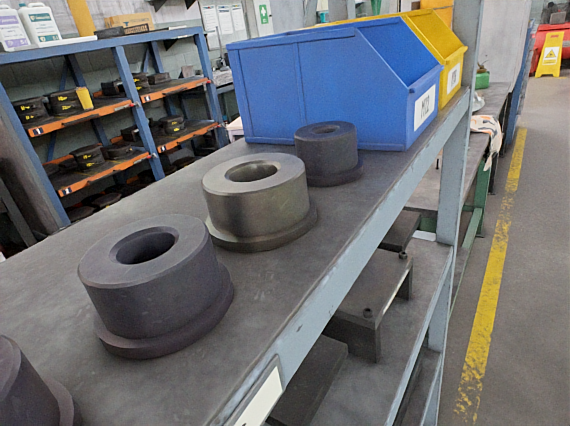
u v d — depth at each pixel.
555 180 2.651
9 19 2.345
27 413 0.129
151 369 0.177
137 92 2.649
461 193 0.725
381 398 0.492
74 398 0.168
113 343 0.183
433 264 0.723
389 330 0.593
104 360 0.186
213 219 0.267
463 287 1.824
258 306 0.206
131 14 2.938
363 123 0.394
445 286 0.831
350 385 0.516
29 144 2.121
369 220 0.280
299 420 0.398
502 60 2.186
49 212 2.166
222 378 0.167
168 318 0.180
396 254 0.625
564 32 5.444
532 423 1.219
